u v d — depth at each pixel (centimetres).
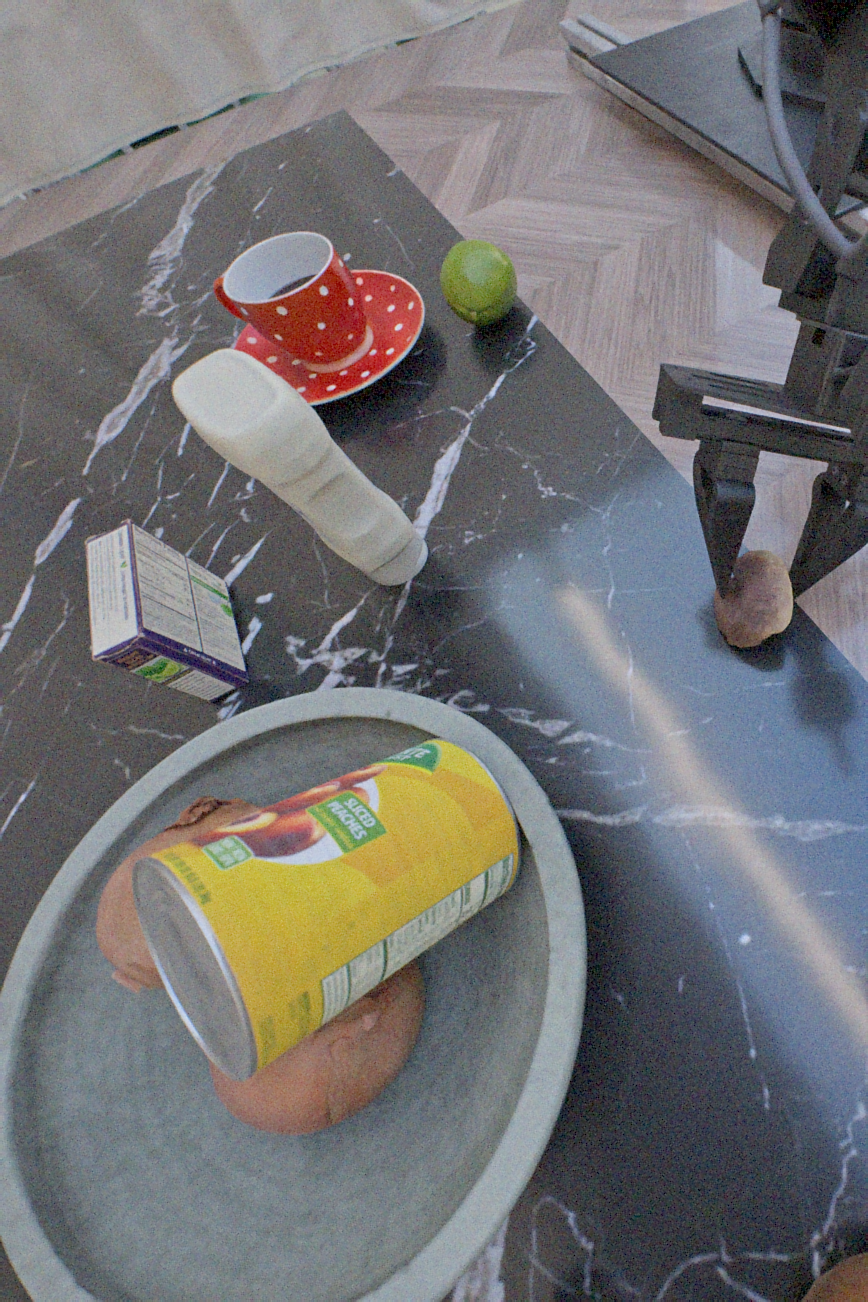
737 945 28.4
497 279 44.1
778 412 24.9
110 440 44.8
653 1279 23.3
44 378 48.6
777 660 34.5
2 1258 24.0
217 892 16.4
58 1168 20.4
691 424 25.8
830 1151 24.9
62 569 39.8
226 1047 17.6
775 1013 27.2
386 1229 20.5
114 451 44.3
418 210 55.8
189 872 16.5
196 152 64.0
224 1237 20.7
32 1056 21.5
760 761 32.1
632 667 34.7
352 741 27.8
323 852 18.6
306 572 38.6
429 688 34.7
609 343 46.5
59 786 33.2
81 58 59.1
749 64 54.4
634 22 72.0
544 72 67.1
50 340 50.8
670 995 27.7
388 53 72.0
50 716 35.1
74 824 32.2
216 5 61.4
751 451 27.1
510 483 40.9
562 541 38.7
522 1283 23.4
